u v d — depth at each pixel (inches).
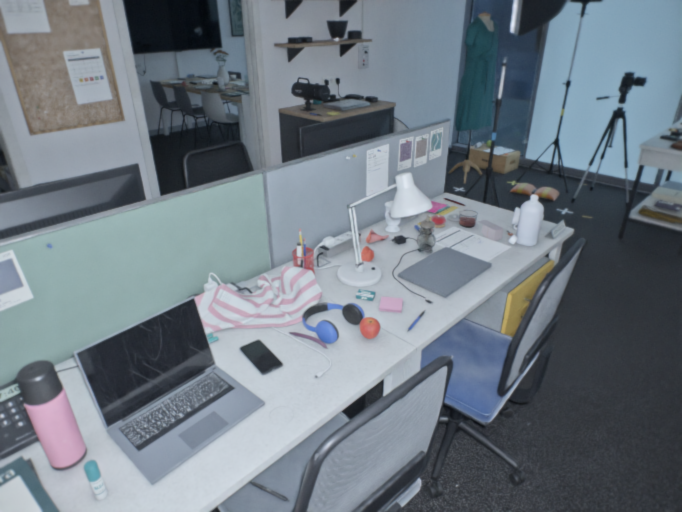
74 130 116.27
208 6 269.92
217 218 64.00
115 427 45.90
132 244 56.63
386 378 58.26
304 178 72.92
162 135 273.46
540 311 55.85
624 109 179.69
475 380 67.09
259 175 66.64
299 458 56.20
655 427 82.83
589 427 82.94
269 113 155.30
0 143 110.36
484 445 75.34
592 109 187.43
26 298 50.15
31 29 103.35
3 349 50.23
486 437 75.46
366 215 86.82
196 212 61.40
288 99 158.88
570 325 109.25
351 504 41.94
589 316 112.33
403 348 56.78
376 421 35.94
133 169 62.16
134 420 46.60
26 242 48.46
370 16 172.82
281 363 54.04
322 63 164.15
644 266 133.42
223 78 237.55
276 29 147.00
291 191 71.89
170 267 61.32
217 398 49.14
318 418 47.25
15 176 110.89
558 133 185.09
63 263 51.72
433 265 73.33
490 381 67.09
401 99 200.43
